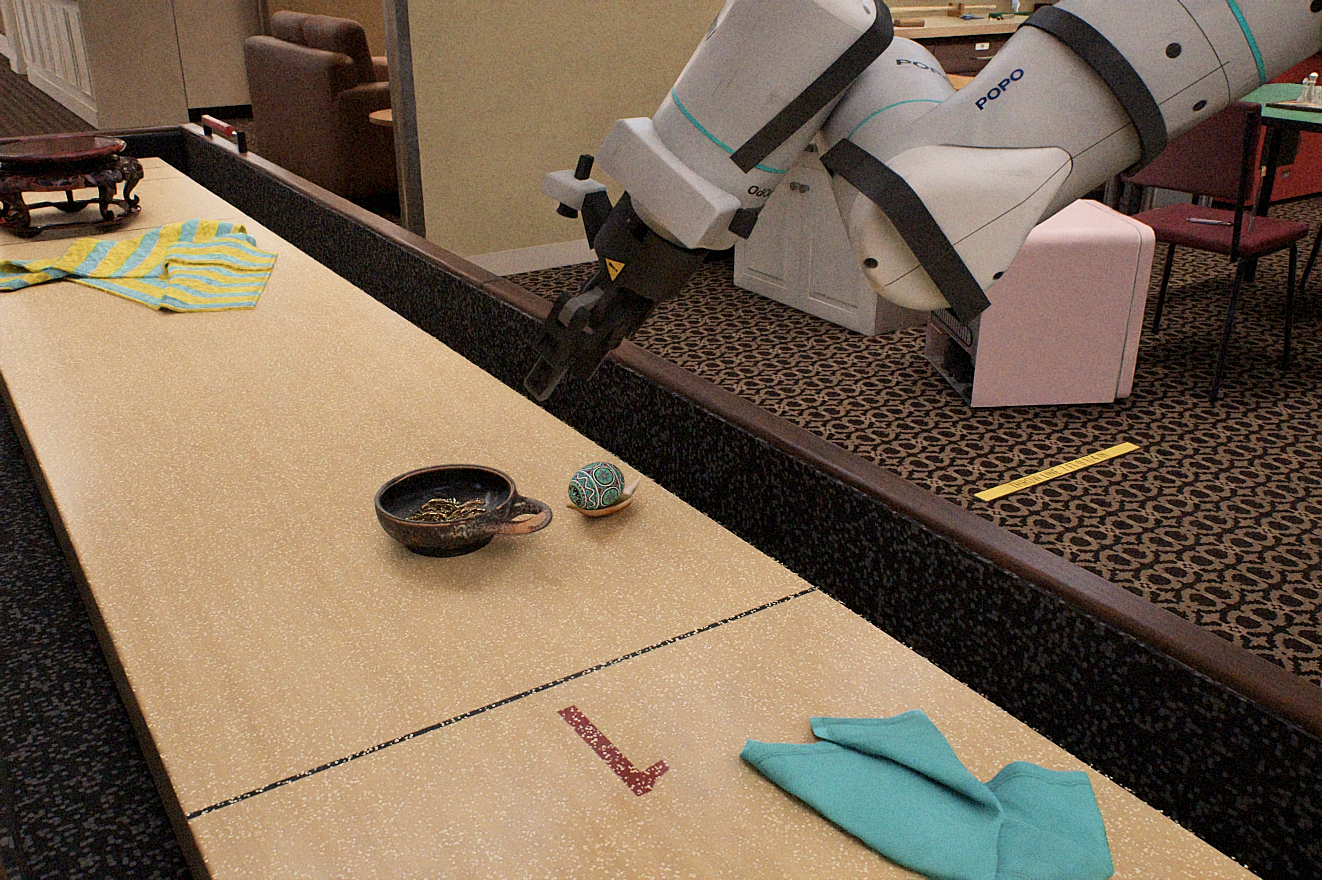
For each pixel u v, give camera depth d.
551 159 4.614
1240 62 0.637
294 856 0.695
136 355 1.527
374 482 1.172
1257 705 0.766
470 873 0.683
